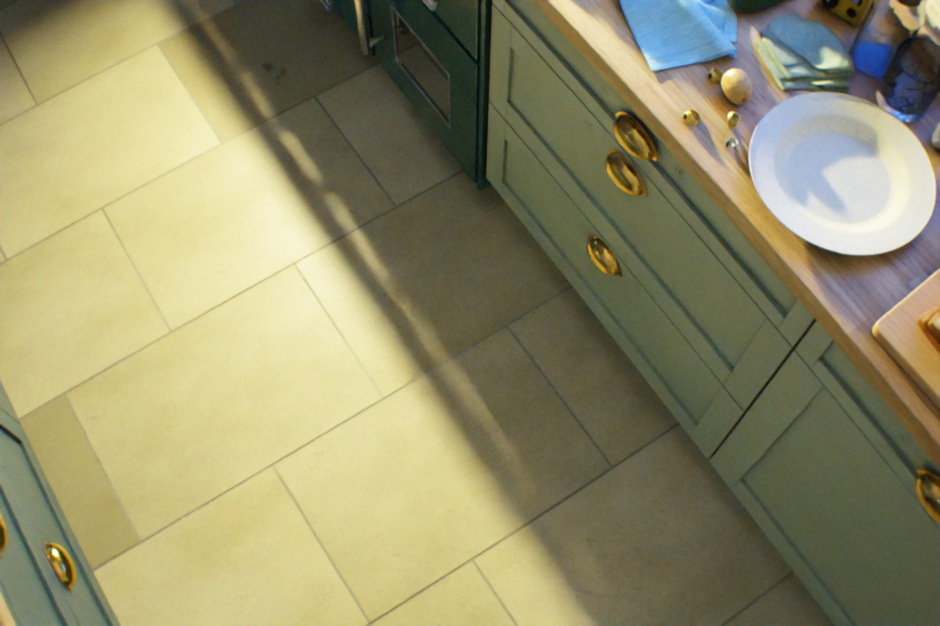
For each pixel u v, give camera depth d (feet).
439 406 7.173
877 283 4.246
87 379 7.268
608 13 4.887
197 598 6.586
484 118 6.752
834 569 5.663
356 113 8.264
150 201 7.912
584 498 6.883
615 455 7.013
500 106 6.432
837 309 4.193
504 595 6.601
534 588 6.620
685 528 6.786
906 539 4.750
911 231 4.271
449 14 6.214
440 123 7.496
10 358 7.332
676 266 5.498
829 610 5.952
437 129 7.633
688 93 4.676
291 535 6.776
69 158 8.099
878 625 5.499
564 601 6.581
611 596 6.593
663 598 6.583
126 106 8.320
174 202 7.907
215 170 8.033
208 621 6.521
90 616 5.551
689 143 4.553
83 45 8.619
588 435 7.084
